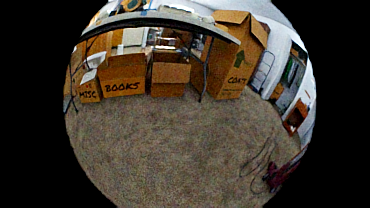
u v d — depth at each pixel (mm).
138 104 779
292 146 754
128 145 488
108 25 218
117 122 571
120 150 429
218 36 579
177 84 909
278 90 1764
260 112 1280
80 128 309
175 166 487
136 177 341
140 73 742
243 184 405
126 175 321
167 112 815
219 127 835
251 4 909
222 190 381
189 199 316
